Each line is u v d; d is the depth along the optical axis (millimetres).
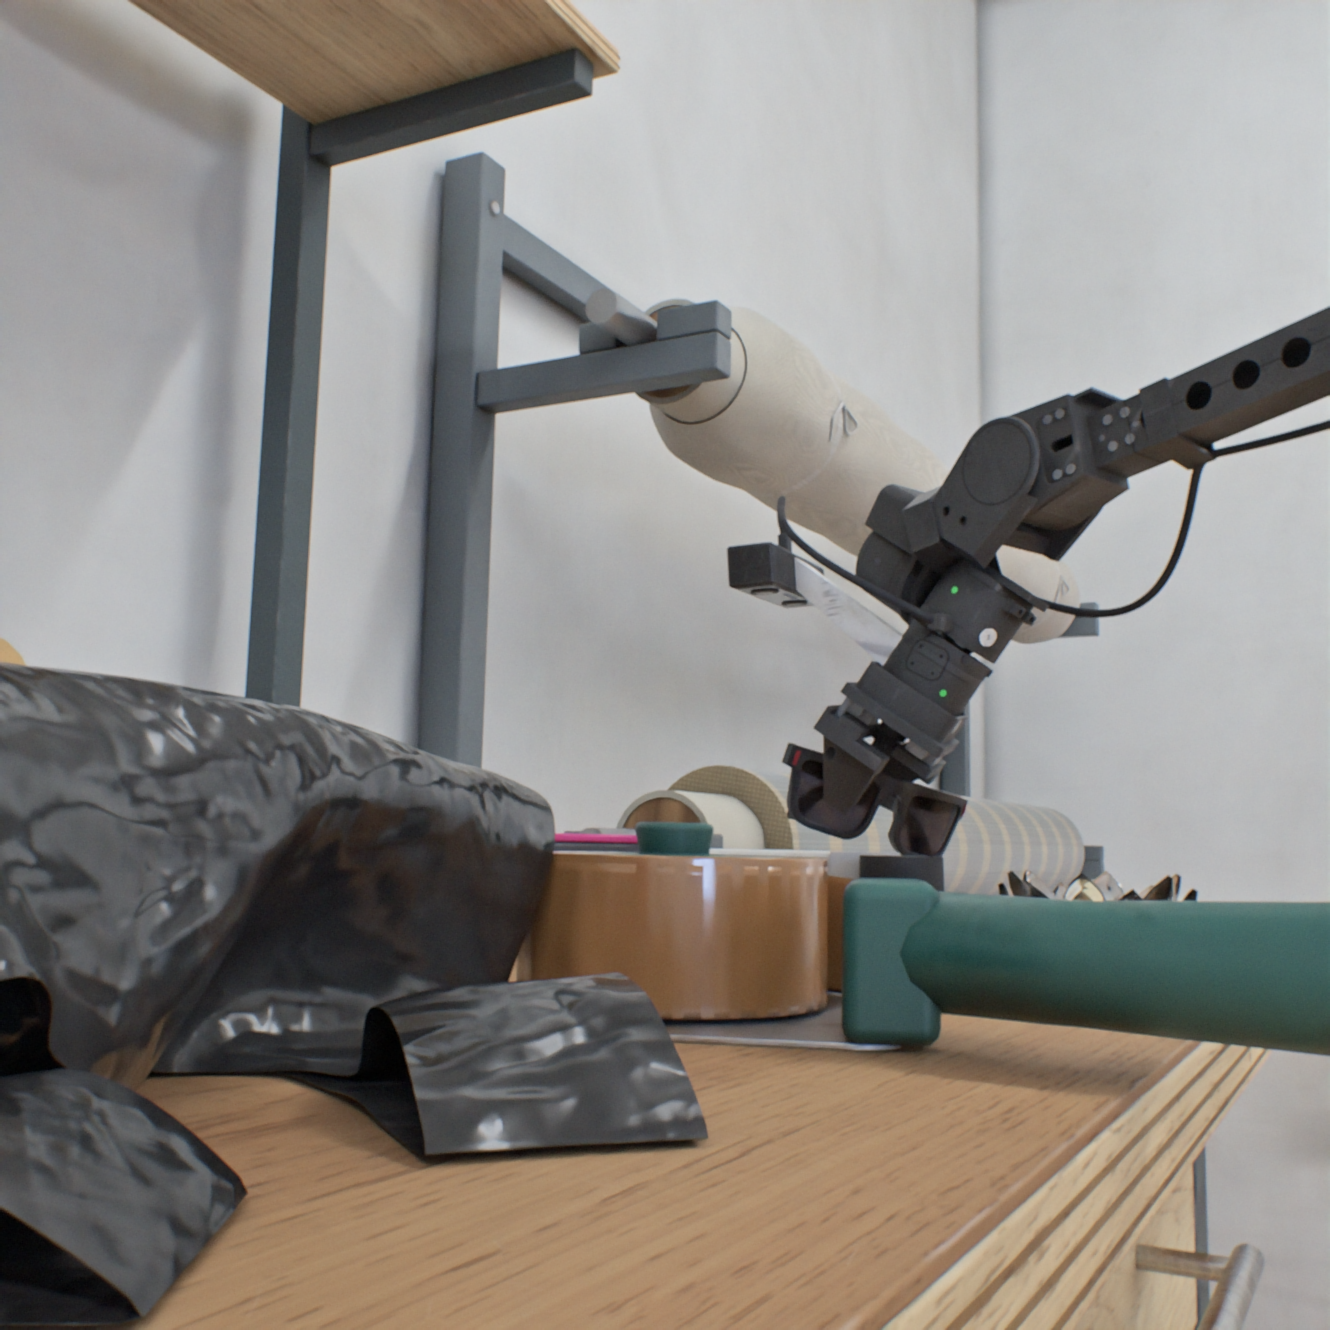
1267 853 2685
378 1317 162
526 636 1433
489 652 1374
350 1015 363
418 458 1287
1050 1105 305
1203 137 2922
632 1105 258
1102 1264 288
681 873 415
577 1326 161
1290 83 2852
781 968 423
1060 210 3048
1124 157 2996
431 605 1267
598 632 1562
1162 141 2961
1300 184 2817
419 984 384
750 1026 409
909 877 509
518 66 985
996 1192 227
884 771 896
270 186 1131
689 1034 390
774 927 423
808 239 2189
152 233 1020
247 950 339
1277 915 328
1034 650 2949
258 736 316
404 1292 171
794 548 2081
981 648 830
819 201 2239
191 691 313
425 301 1307
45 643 924
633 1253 190
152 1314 162
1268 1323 2581
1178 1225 626
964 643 828
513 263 1396
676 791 1210
